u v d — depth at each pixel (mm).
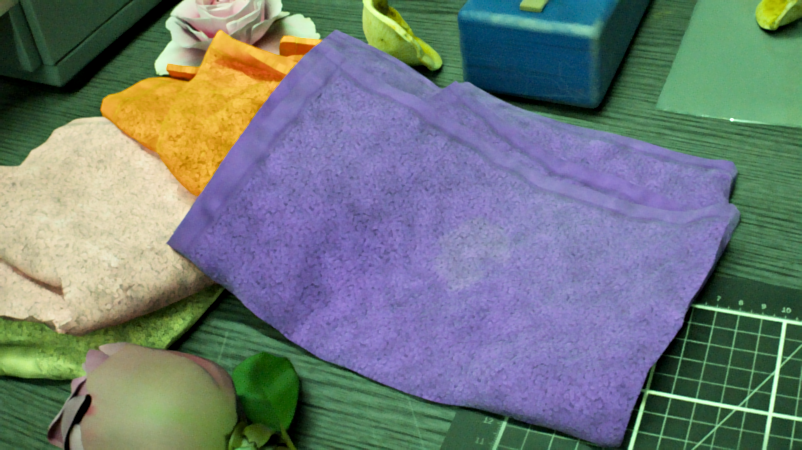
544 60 498
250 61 471
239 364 383
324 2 642
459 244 418
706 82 537
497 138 469
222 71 482
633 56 564
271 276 389
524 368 354
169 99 453
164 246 386
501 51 504
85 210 384
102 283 354
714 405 359
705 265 383
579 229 421
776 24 559
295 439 363
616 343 354
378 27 531
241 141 406
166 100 451
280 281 390
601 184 453
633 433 352
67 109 561
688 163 466
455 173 438
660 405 362
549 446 350
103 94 571
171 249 387
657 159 472
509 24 493
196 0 566
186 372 324
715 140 496
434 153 438
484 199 434
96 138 450
